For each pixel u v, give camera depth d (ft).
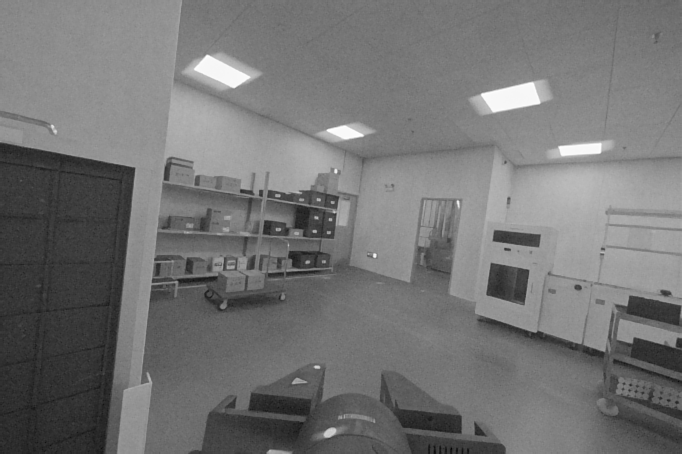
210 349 7.558
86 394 1.316
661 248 15.413
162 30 3.084
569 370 9.139
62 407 1.269
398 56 9.434
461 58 9.107
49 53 2.494
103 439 1.396
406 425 0.453
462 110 12.878
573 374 8.883
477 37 8.060
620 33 7.248
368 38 8.715
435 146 18.806
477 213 17.450
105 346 1.348
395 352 8.816
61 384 1.258
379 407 0.406
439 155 19.614
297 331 9.446
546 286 11.791
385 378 0.657
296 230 17.934
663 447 5.947
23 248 1.128
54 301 1.211
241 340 8.295
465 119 13.827
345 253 24.645
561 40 7.756
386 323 11.334
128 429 1.315
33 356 1.183
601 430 6.250
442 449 0.414
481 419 6.096
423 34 8.222
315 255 19.302
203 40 9.969
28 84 2.425
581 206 18.007
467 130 15.227
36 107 2.473
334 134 19.012
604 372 7.944
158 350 7.179
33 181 1.127
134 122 2.994
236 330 8.922
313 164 20.571
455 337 10.770
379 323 11.230
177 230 12.990
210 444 0.420
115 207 1.328
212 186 13.981
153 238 3.244
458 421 0.453
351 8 7.577
